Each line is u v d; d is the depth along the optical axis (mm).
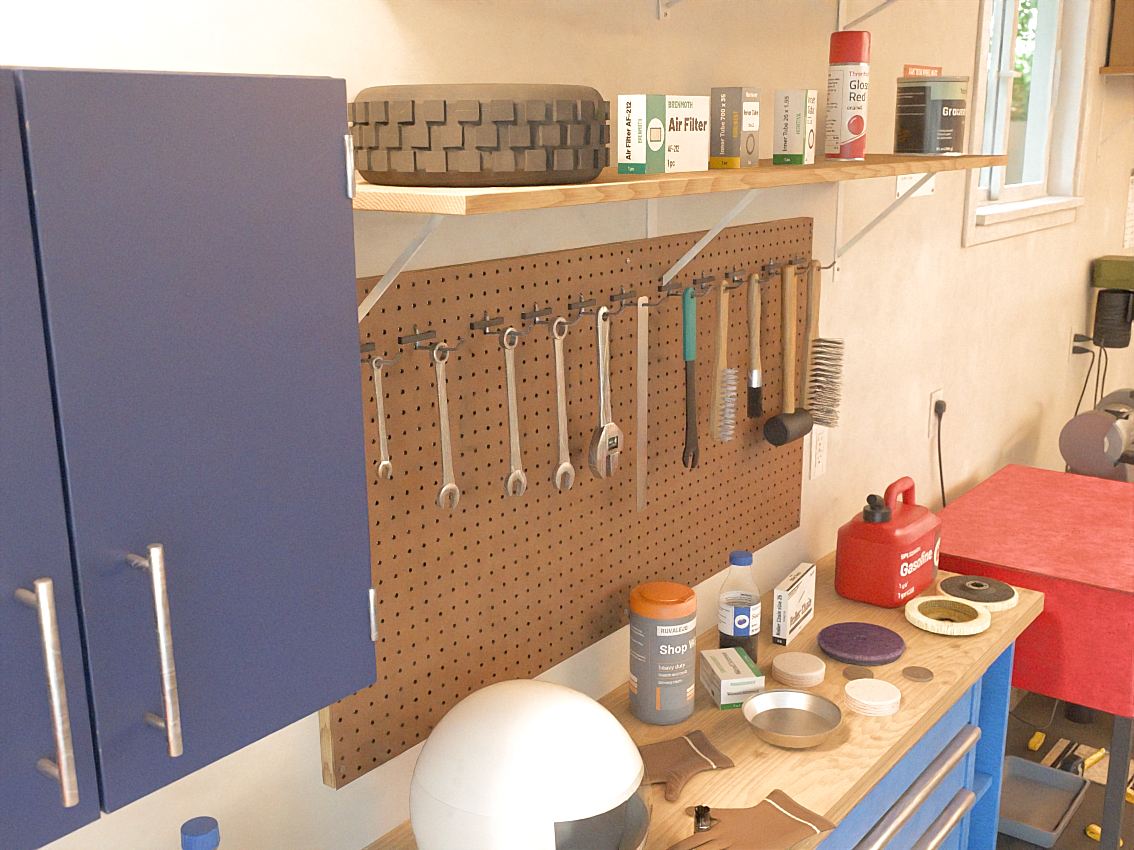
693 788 1665
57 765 813
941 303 2887
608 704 1908
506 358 1514
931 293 2825
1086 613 2445
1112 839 2513
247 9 1211
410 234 1440
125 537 867
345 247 992
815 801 1631
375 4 1343
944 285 2885
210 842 1160
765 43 2041
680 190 1350
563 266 1646
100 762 879
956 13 2693
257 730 994
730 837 1532
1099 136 3757
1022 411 3550
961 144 2177
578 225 1700
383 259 1411
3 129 753
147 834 1263
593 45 1667
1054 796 2965
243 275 915
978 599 2270
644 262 1803
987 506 2907
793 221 2164
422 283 1433
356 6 1322
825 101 2249
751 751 1762
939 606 2254
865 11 2327
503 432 1596
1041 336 3592
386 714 1501
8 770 820
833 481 2536
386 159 1192
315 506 1008
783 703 1863
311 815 1452
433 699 1563
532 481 1662
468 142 1163
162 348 868
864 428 2626
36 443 802
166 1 1138
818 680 1968
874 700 1864
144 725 904
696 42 1872
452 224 1495
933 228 2774
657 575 1968
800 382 2284
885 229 2557
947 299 2915
